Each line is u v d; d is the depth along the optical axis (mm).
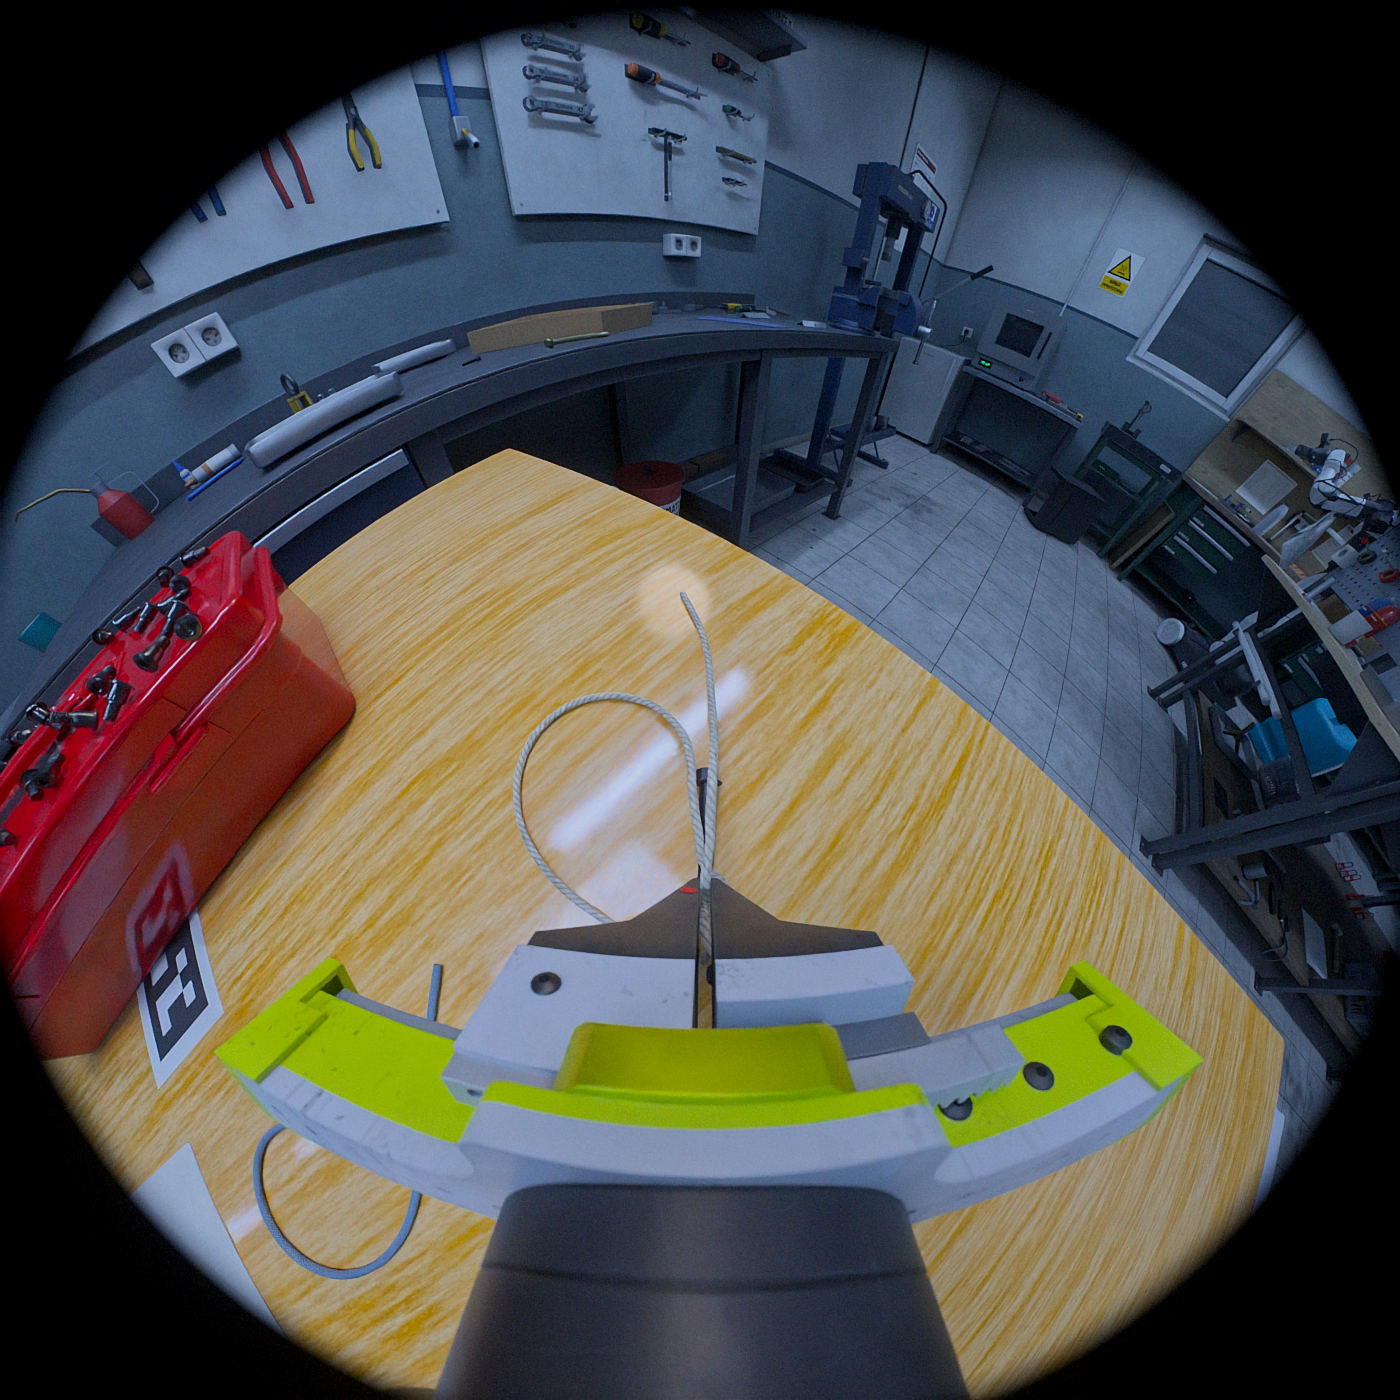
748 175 552
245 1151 57
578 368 420
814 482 1404
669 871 142
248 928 109
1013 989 114
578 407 1047
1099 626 1489
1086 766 1072
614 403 1062
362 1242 51
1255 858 641
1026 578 1599
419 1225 61
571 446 1160
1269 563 541
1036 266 1034
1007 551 1710
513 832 146
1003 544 1744
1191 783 868
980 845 146
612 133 328
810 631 199
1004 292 1304
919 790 159
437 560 230
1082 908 128
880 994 54
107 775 56
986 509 1954
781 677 184
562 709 169
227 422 352
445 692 176
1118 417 1374
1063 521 1788
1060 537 1900
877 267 1179
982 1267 53
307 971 106
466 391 339
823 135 485
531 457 309
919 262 1287
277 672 114
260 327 282
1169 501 1407
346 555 245
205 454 342
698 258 787
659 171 459
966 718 177
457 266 457
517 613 201
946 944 127
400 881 132
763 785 159
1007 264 1139
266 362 337
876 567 1489
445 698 175
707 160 471
